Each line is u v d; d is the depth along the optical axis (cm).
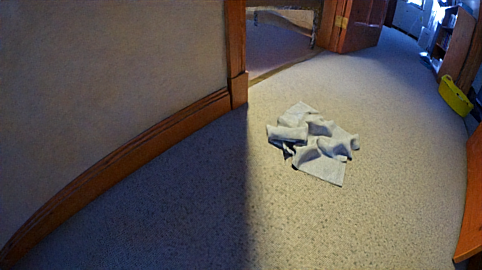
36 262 16.1
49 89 19.3
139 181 42.5
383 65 100.6
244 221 36.5
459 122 60.0
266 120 58.3
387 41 168.1
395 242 28.1
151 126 43.7
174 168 45.8
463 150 44.0
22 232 16.0
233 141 52.3
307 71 82.7
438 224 26.6
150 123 43.0
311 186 41.9
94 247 27.9
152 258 29.3
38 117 19.0
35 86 16.3
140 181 42.5
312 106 63.5
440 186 35.3
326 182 42.4
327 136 52.7
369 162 45.8
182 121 48.6
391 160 45.6
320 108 62.8
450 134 52.5
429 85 90.4
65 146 26.8
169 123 46.2
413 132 54.0
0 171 11.1
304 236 33.4
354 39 101.3
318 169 44.9
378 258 26.6
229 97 57.3
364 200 37.8
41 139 21.0
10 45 7.7
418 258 22.5
